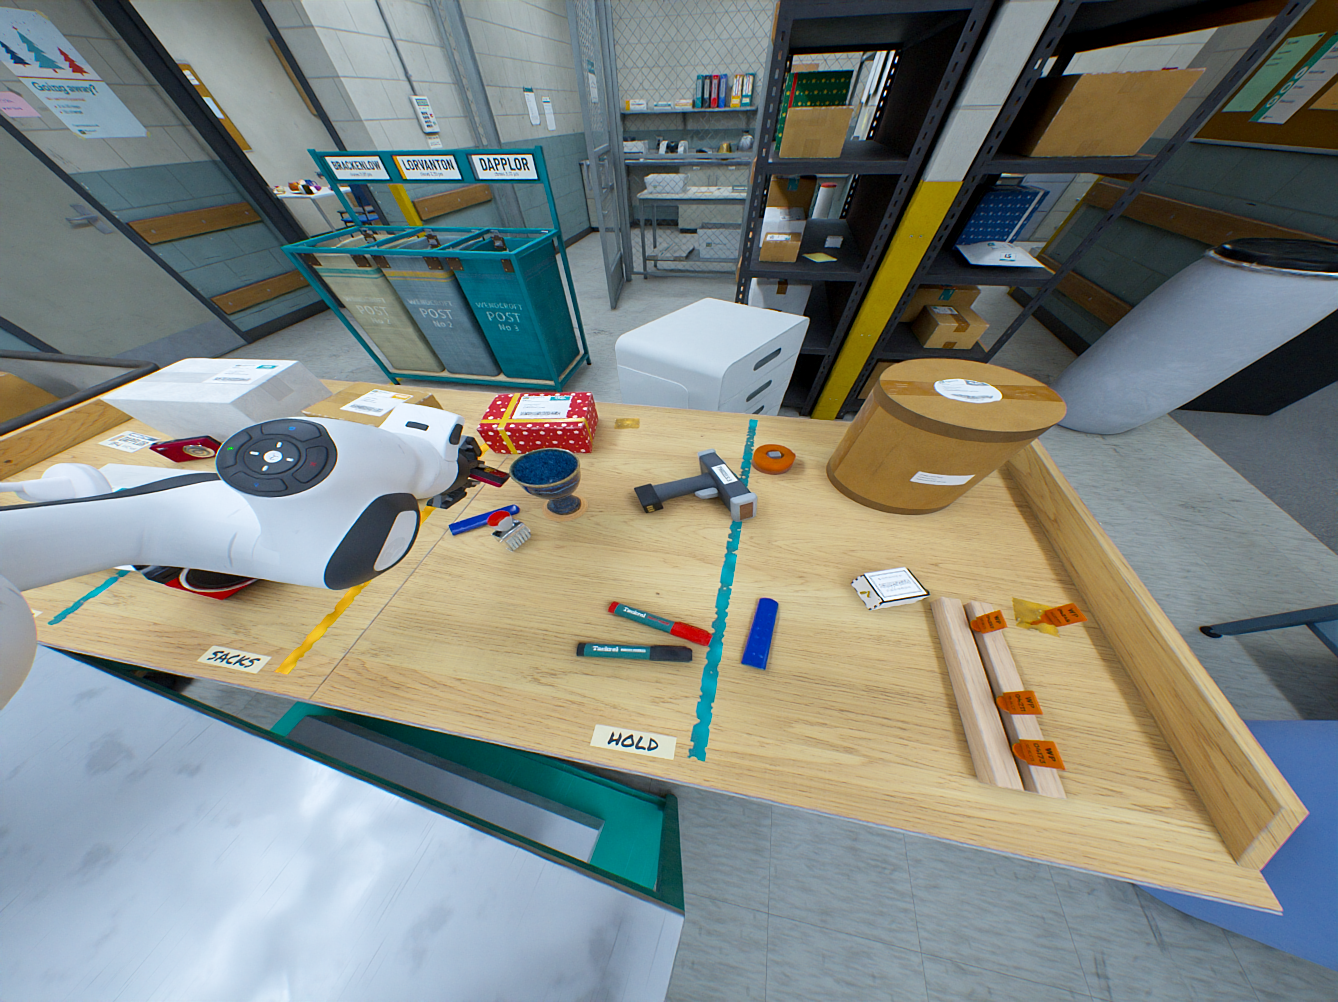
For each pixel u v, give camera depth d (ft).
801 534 2.048
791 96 4.598
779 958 2.625
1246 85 6.410
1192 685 1.317
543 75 12.685
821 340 6.136
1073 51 5.159
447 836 1.431
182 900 1.327
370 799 1.514
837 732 1.400
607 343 9.604
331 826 1.458
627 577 1.881
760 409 4.762
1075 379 6.322
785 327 3.839
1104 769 1.307
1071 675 1.522
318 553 0.927
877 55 7.469
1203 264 4.905
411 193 8.932
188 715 1.741
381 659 1.621
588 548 2.011
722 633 1.671
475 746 3.167
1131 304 7.661
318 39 6.706
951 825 1.214
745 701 1.479
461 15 8.530
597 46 8.400
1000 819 1.222
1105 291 8.291
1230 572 4.669
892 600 1.632
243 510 0.937
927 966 2.589
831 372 6.242
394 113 8.191
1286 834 1.090
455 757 3.116
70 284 7.223
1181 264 6.893
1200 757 1.262
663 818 2.611
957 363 1.904
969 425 1.539
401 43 8.048
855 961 2.610
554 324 7.058
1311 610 3.459
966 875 2.889
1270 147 5.917
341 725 3.118
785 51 3.419
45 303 7.007
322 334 10.359
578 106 15.102
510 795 2.710
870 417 1.854
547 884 1.337
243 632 1.719
